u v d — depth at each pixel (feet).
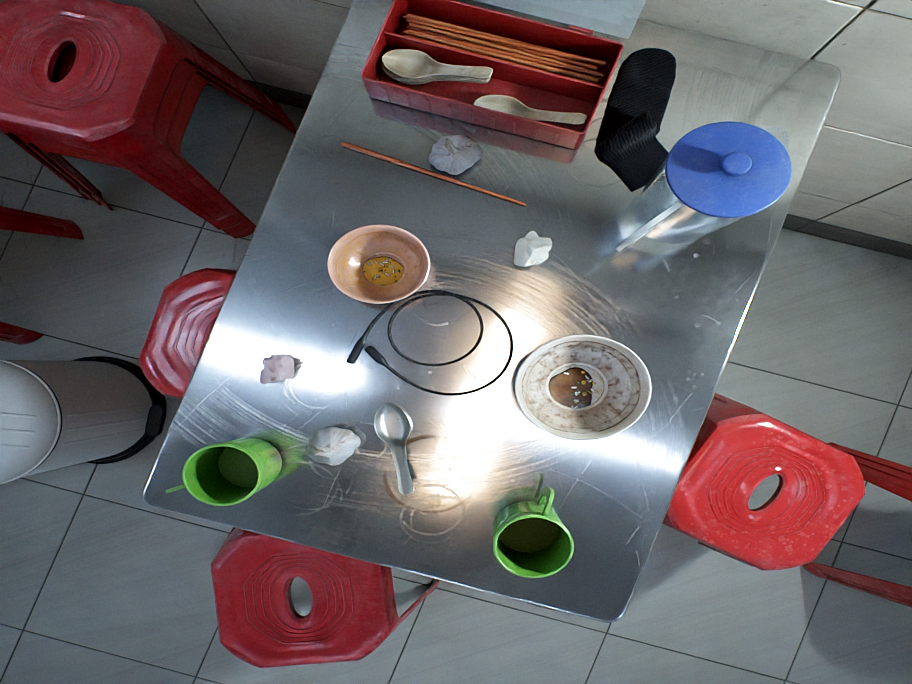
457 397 2.904
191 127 5.477
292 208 2.946
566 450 2.889
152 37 3.648
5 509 5.377
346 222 2.940
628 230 2.921
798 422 5.313
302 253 2.938
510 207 2.932
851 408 5.312
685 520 3.840
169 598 5.332
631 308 2.908
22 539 5.366
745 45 2.945
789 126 2.928
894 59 2.846
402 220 2.937
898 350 5.323
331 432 2.775
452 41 2.869
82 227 5.457
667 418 2.887
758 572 5.273
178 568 5.340
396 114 2.957
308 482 2.899
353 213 2.942
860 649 5.239
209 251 5.434
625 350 2.708
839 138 3.661
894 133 3.458
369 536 2.886
